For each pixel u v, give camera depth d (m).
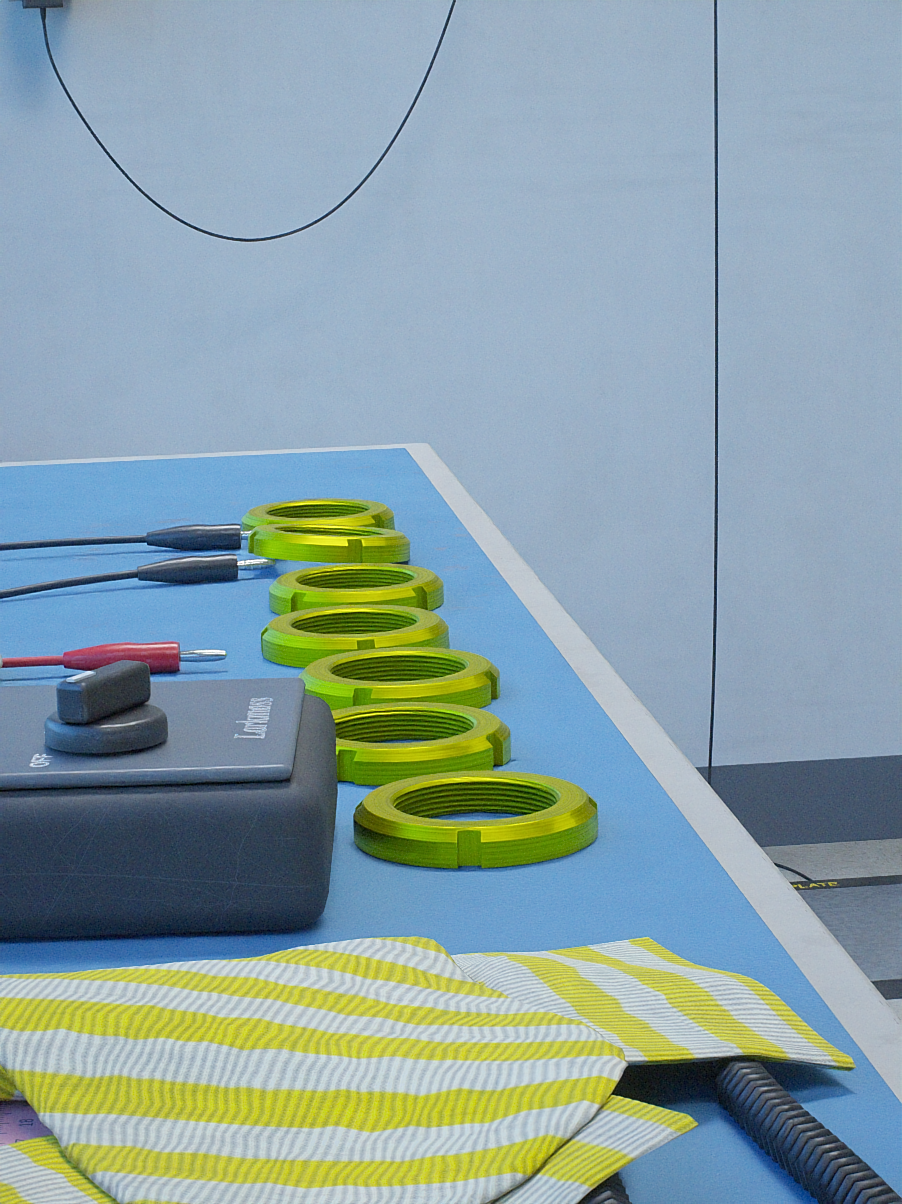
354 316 3.335
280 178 3.296
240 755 0.669
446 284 3.340
